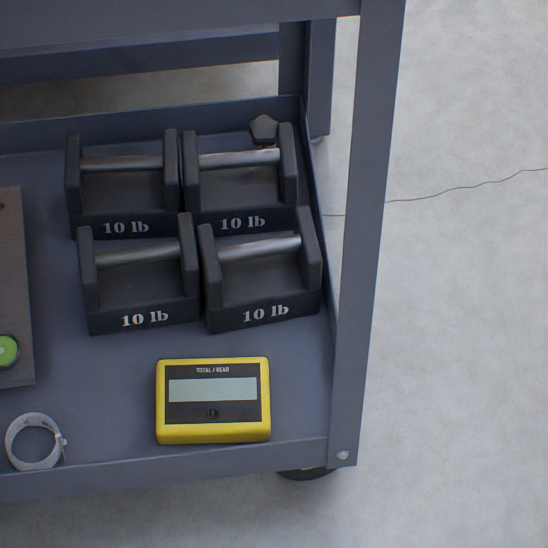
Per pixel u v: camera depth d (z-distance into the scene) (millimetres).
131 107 2145
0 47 1142
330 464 1699
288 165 1793
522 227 2049
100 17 1131
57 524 1816
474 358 1943
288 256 1788
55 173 1908
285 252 1747
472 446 1878
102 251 1733
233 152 1809
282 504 1834
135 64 1952
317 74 1999
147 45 1928
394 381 1924
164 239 1859
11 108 2141
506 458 1870
